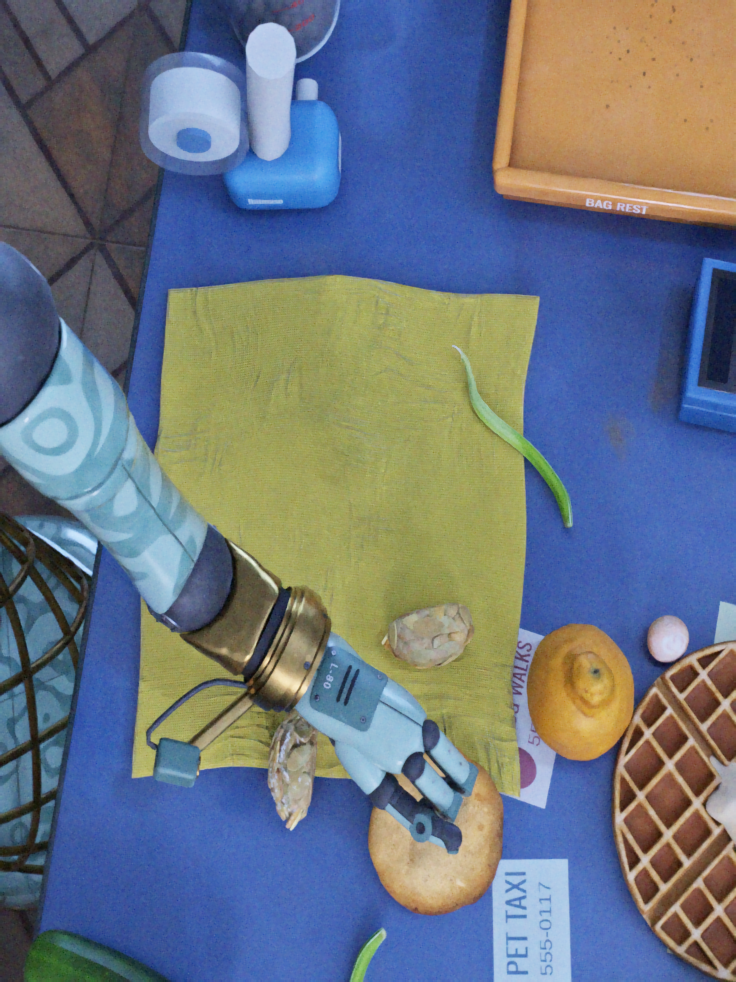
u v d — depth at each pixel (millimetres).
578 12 1023
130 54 2119
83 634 1000
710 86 1003
